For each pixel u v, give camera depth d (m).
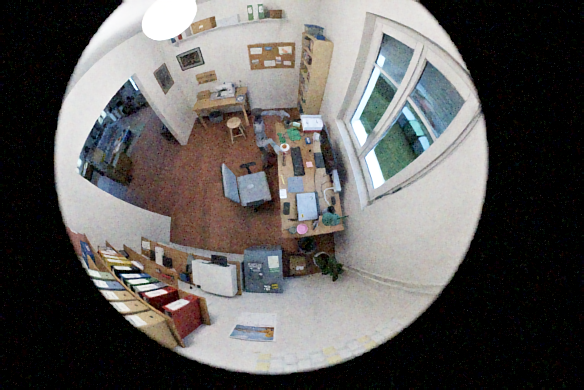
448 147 0.318
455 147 0.241
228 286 0.947
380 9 0.336
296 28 1.704
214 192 2.485
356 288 0.830
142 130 3.654
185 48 1.798
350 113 1.612
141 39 0.945
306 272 1.719
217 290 0.912
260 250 1.403
